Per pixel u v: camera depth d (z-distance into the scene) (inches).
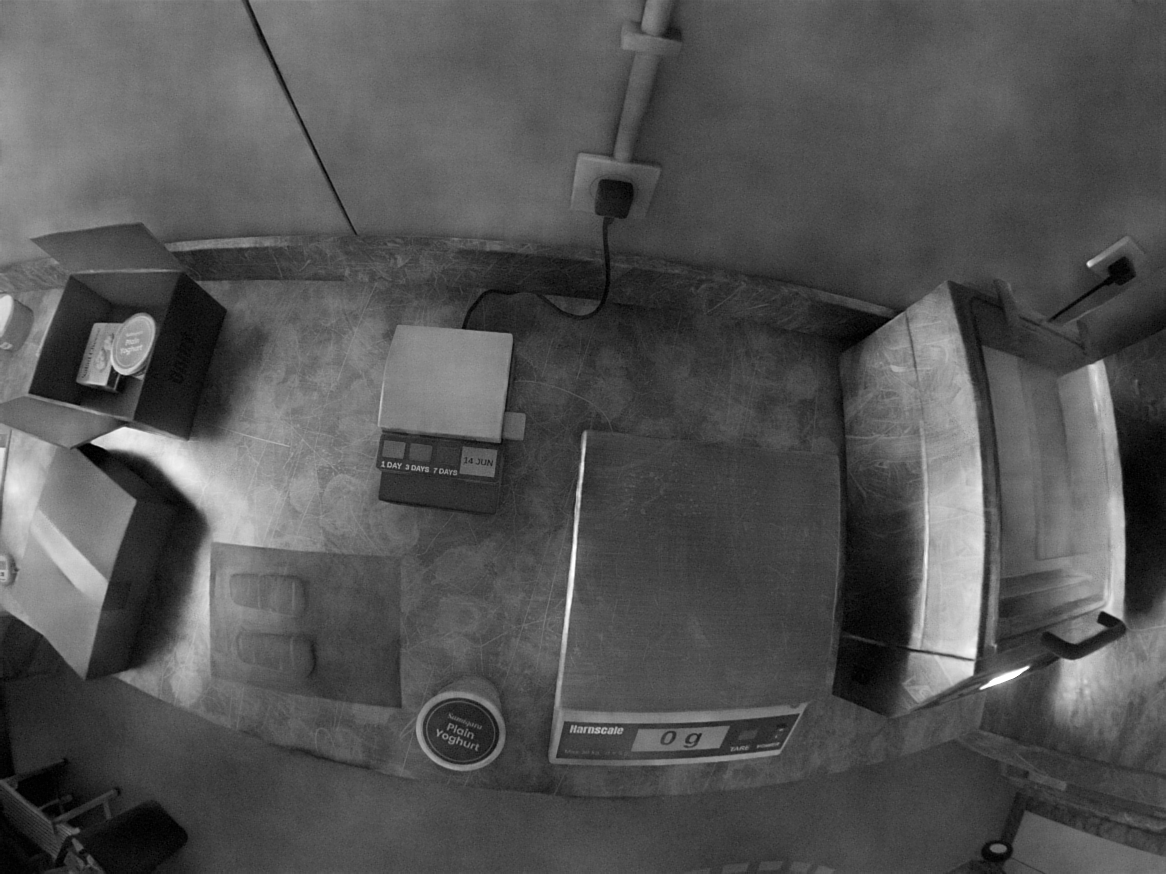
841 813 45.40
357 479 23.59
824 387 24.90
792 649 17.68
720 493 19.51
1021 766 16.08
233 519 22.96
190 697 20.24
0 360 25.70
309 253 23.45
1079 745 11.61
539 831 47.13
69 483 19.32
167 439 24.05
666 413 24.48
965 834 40.10
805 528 19.06
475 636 21.68
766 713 17.80
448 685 19.28
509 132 15.78
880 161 13.05
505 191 19.18
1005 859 30.61
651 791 19.41
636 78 11.93
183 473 23.55
